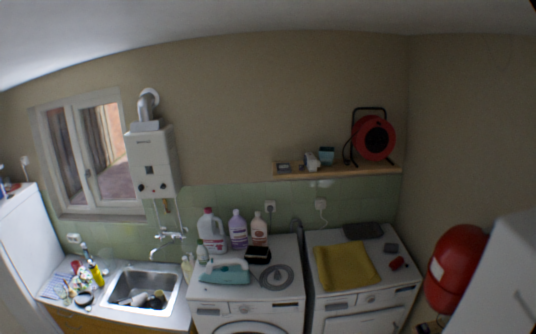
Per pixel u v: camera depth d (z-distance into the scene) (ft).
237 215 5.203
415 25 2.951
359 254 4.770
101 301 5.082
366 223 5.712
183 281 5.845
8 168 5.772
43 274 5.483
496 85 2.291
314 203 5.731
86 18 1.533
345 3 2.082
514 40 1.768
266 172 5.529
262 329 4.318
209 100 5.040
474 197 2.953
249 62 4.763
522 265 1.120
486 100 2.546
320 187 5.592
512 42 1.813
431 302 2.580
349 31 4.457
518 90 1.909
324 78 4.815
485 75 2.469
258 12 2.588
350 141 5.129
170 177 5.029
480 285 1.577
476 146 2.878
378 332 4.402
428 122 4.178
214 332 4.563
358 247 4.890
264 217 5.891
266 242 5.422
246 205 5.797
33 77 4.531
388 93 4.839
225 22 3.139
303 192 5.645
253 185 5.623
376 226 5.625
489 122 2.545
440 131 3.808
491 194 2.575
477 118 2.794
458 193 3.366
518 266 1.161
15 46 1.474
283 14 2.788
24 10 0.878
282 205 5.770
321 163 5.025
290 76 4.831
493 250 1.484
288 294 4.220
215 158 5.457
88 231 6.306
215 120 5.179
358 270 4.458
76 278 5.367
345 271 4.489
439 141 3.867
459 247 2.323
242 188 5.656
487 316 1.384
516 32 1.632
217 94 4.995
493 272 1.439
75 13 1.315
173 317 4.846
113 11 1.574
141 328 4.855
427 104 4.133
